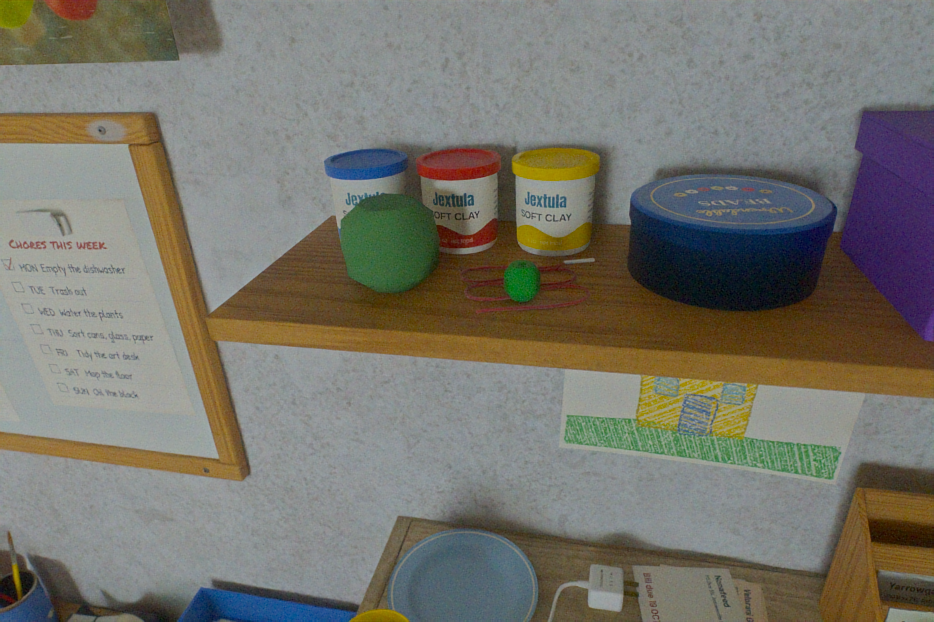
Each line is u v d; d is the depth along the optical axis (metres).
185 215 0.660
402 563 0.712
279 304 0.446
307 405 0.748
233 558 0.923
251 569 0.926
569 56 0.507
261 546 0.895
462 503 0.768
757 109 0.496
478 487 0.750
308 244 0.550
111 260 0.694
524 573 0.693
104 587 1.038
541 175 0.468
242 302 0.451
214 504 0.874
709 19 0.474
